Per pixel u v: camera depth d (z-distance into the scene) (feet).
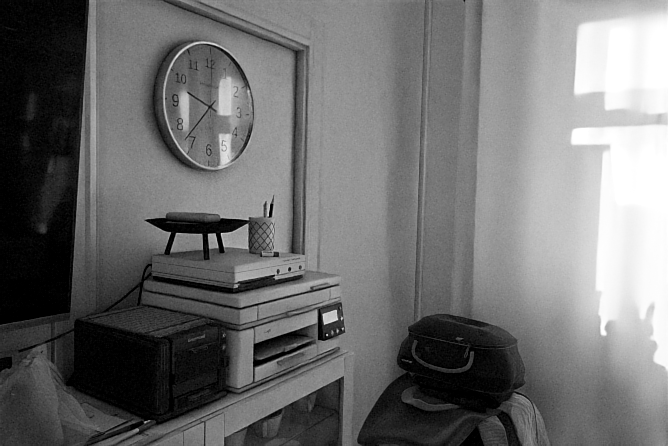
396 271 9.198
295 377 4.514
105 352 3.837
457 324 6.347
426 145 9.724
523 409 6.200
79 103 3.682
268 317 4.331
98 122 4.420
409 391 6.566
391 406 6.441
